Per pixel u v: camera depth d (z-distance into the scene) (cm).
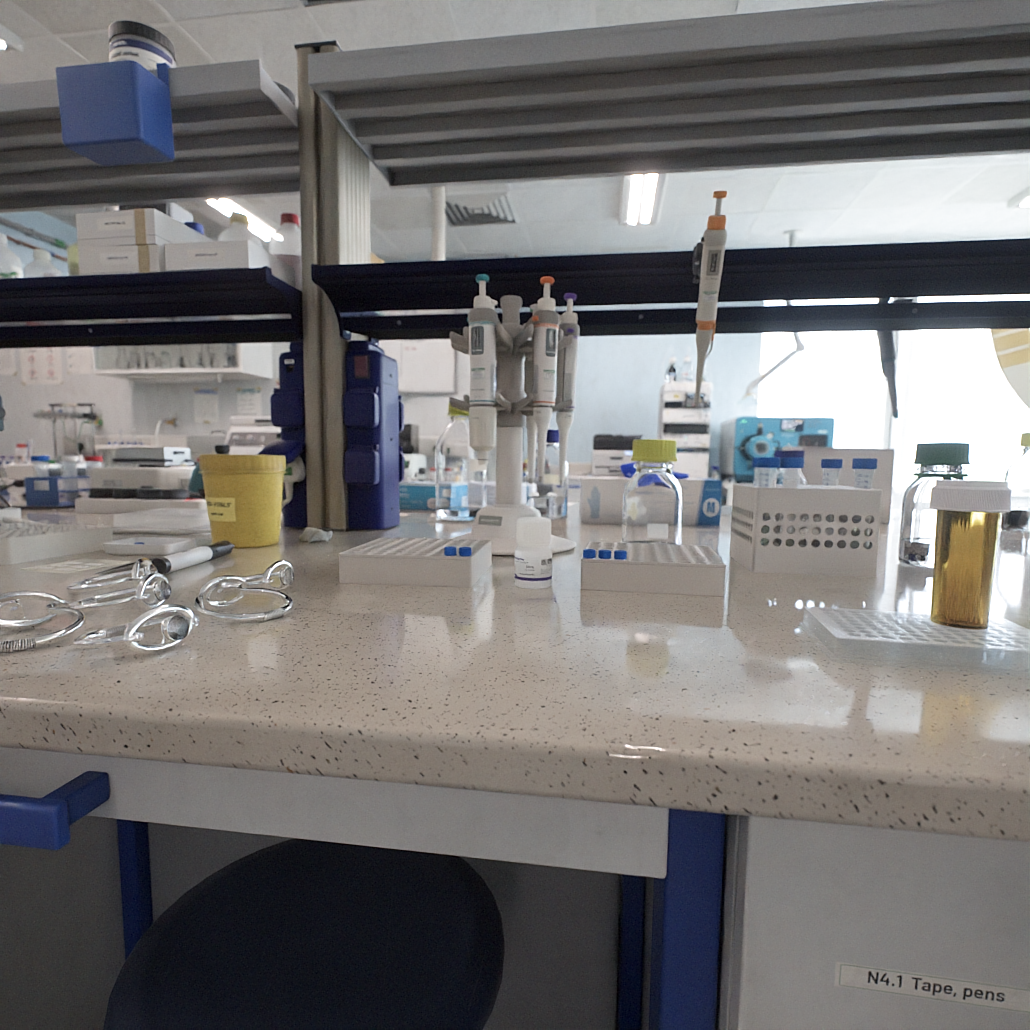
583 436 565.7
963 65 77.6
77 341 108.2
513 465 79.7
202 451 343.7
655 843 28.7
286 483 98.1
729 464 494.9
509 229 493.7
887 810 23.1
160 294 92.1
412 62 79.6
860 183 406.9
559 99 85.8
